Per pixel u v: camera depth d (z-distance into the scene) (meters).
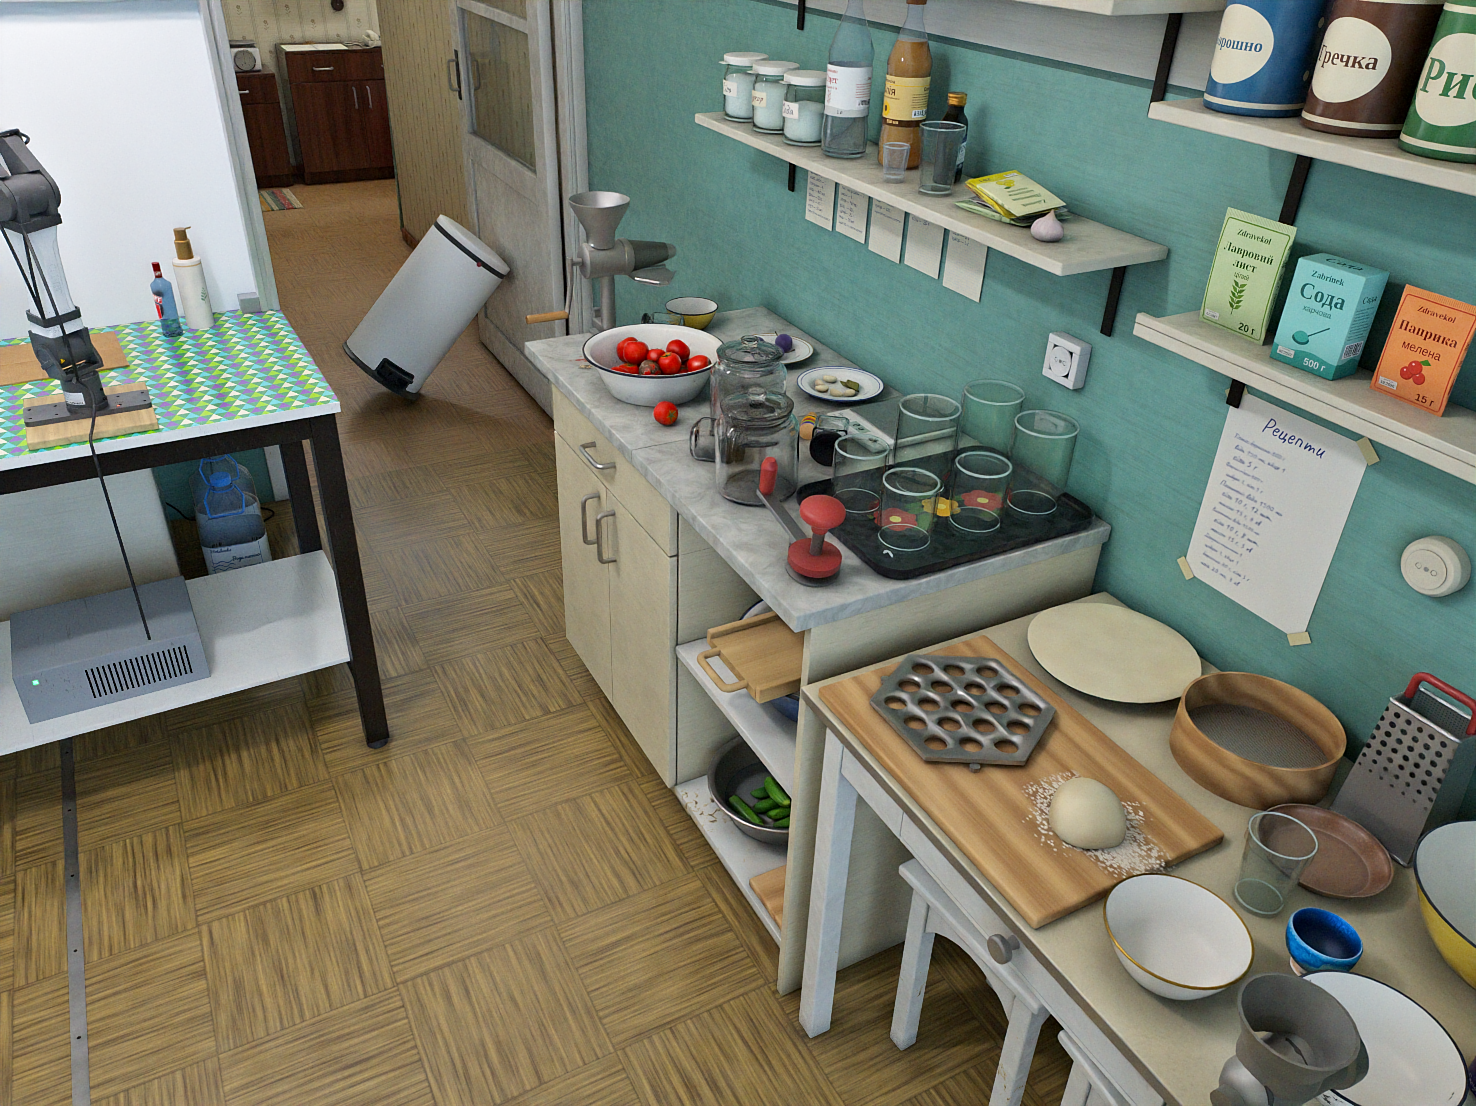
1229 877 1.336
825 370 2.307
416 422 4.048
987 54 1.843
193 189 2.382
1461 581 1.328
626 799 2.453
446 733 2.621
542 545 3.349
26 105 2.178
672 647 2.154
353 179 6.953
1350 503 1.446
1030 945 1.253
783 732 1.943
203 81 2.300
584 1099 1.860
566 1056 1.925
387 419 4.062
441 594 3.112
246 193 2.406
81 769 2.488
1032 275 1.863
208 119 2.336
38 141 2.213
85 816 2.369
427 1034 1.954
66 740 2.565
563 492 2.531
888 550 1.714
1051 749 1.493
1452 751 1.343
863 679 1.610
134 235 2.369
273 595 2.668
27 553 2.654
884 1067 1.925
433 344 4.059
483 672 2.820
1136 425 1.735
